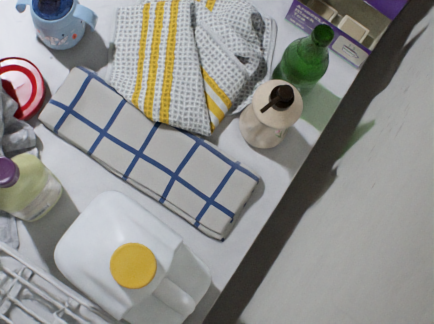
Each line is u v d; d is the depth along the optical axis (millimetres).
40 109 887
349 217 652
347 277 518
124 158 873
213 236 868
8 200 690
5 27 907
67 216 861
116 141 877
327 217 767
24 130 851
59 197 856
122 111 882
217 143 904
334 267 581
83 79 878
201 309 855
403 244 434
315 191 995
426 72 719
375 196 601
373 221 551
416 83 739
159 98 863
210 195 877
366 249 517
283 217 1172
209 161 879
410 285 373
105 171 879
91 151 872
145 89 873
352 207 668
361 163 772
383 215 532
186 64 880
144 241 633
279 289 768
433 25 864
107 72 895
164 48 888
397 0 863
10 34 905
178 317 729
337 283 536
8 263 839
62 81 899
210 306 857
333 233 678
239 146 907
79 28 867
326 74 943
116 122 884
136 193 878
